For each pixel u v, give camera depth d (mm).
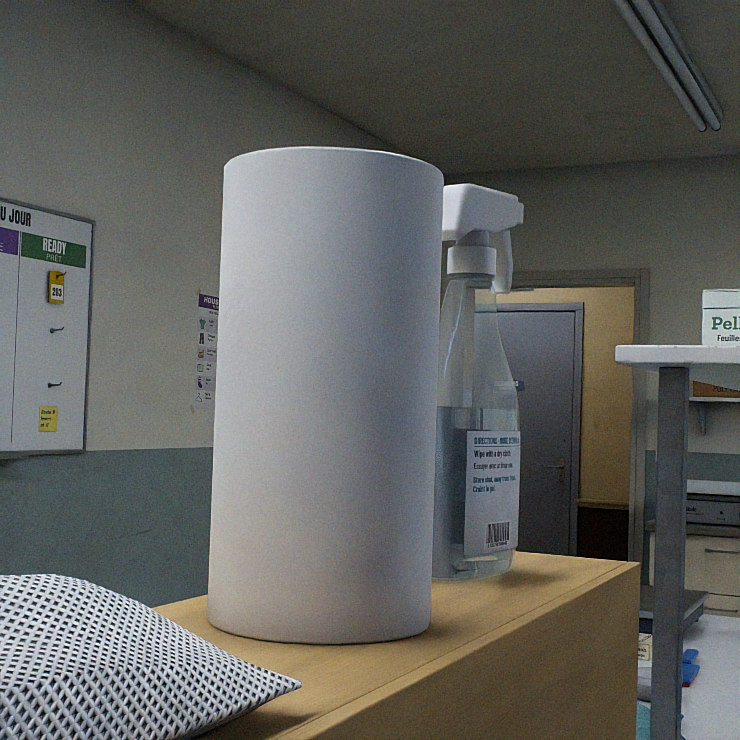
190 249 3899
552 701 603
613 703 735
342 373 494
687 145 5204
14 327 3106
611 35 3737
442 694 456
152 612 367
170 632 358
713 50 3853
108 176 3489
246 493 503
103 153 3465
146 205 3667
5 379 3078
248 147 4234
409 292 511
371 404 498
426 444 523
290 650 478
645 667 1825
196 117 3919
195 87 3911
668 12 3507
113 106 3506
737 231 5335
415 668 453
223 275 530
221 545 516
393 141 5319
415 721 430
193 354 3925
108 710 299
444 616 569
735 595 4660
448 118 4868
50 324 3238
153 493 3726
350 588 492
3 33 3071
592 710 684
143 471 3674
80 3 3357
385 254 502
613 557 6946
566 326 7151
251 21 3718
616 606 738
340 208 496
